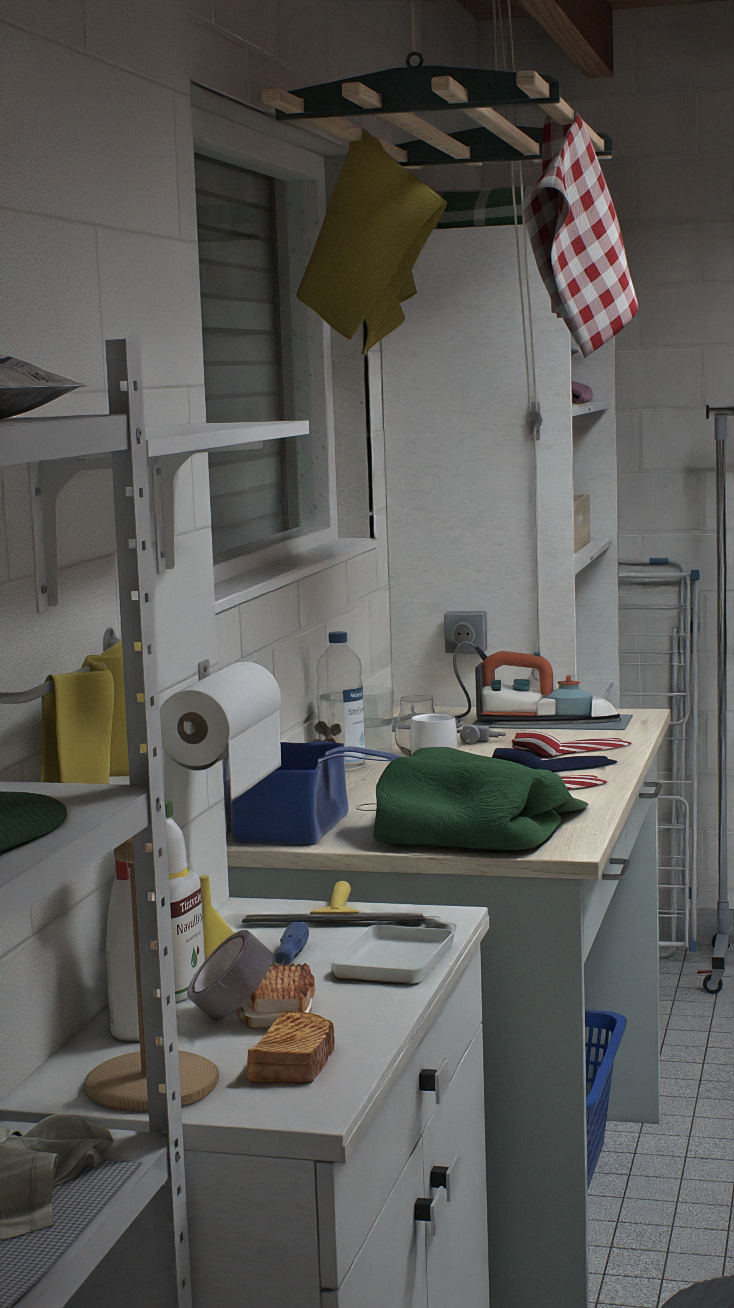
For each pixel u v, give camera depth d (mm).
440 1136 2357
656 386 4886
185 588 2517
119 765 2143
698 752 5013
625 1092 3905
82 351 2169
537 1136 2741
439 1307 2357
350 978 2310
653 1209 3505
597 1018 3843
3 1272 1549
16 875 1469
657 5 4721
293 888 2776
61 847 1554
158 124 2407
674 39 4734
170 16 2448
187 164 2516
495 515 3833
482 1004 2729
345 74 3553
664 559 4938
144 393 2364
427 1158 2282
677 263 4821
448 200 4000
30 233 2026
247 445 2378
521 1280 2784
